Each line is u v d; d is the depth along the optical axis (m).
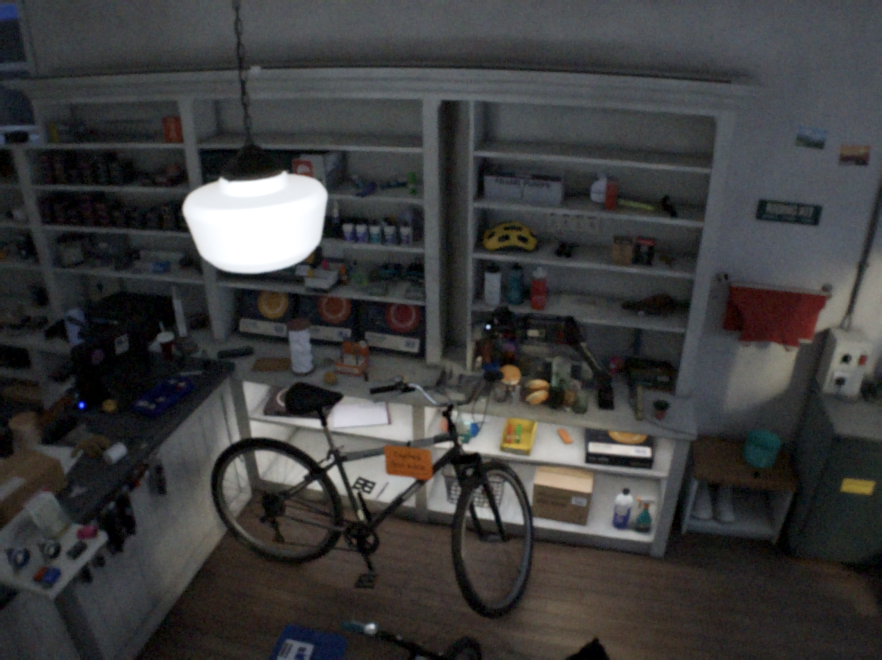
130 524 2.693
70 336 3.784
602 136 3.061
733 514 3.499
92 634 2.154
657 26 2.788
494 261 3.485
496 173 3.064
